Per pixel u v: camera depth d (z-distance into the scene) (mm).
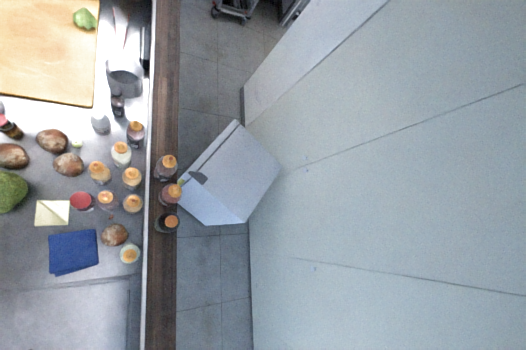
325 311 1330
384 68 1069
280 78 1850
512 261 688
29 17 994
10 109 931
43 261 905
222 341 2035
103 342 913
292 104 1695
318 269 1395
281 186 1779
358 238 1158
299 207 1579
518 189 683
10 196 815
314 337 1399
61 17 1052
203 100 2326
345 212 1237
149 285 927
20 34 970
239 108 2515
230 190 1384
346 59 1268
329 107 1368
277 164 1580
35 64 978
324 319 1334
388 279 1014
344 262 1228
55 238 922
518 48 693
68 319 875
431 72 897
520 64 688
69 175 961
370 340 1077
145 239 948
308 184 1508
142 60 1139
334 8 1362
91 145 1044
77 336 879
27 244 891
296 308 1561
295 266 1590
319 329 1366
